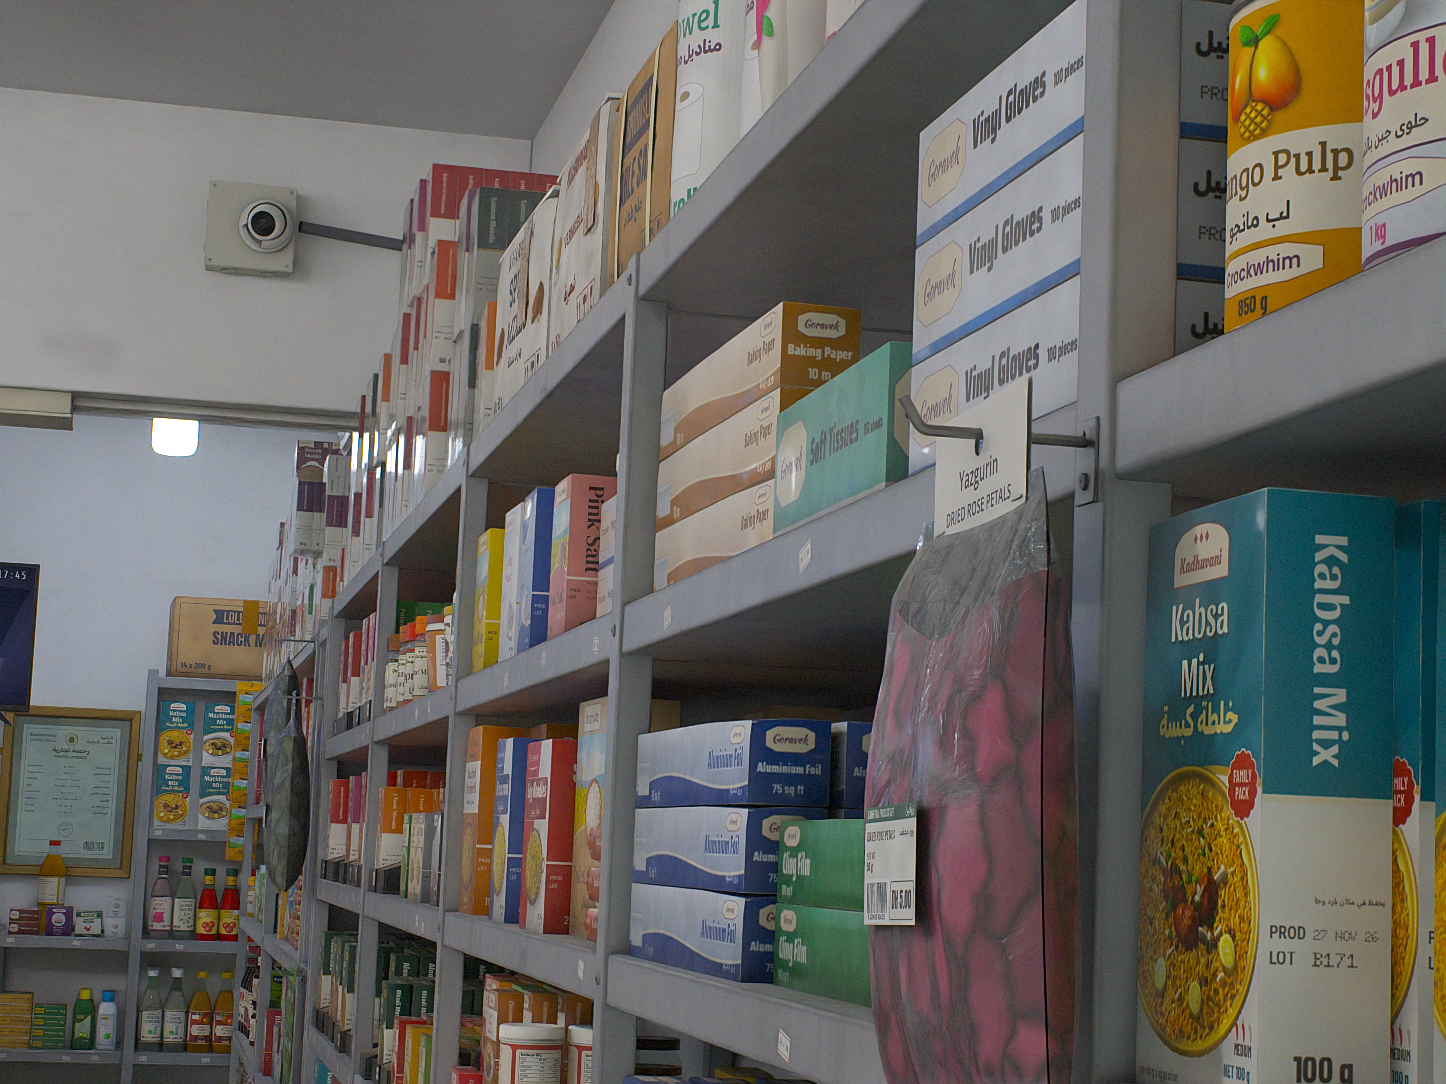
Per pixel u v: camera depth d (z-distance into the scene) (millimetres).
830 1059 1196
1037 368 1009
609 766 1785
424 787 3660
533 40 4159
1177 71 914
